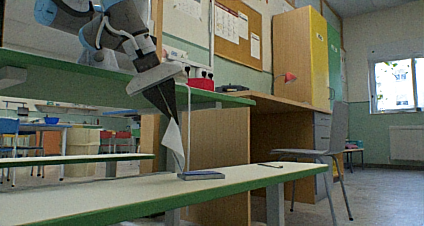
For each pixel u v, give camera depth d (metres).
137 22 0.615
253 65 2.896
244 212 1.500
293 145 2.365
